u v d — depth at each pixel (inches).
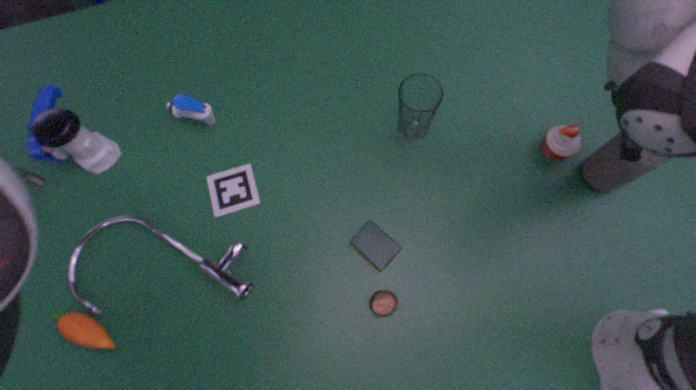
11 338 8.25
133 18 35.49
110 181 29.87
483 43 34.06
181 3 36.06
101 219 28.81
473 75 32.90
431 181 29.56
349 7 35.69
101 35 34.84
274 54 33.92
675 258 27.31
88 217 28.88
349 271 27.24
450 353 25.31
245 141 30.95
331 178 29.74
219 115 31.82
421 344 25.52
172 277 27.25
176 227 28.52
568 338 25.55
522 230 28.13
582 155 30.16
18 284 6.56
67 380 25.06
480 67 33.18
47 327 26.21
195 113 29.91
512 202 28.89
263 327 26.01
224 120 31.65
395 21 35.05
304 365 25.16
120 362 25.38
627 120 14.53
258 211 28.88
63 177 30.04
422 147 30.58
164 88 32.81
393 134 31.02
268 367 25.15
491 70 33.06
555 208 28.68
